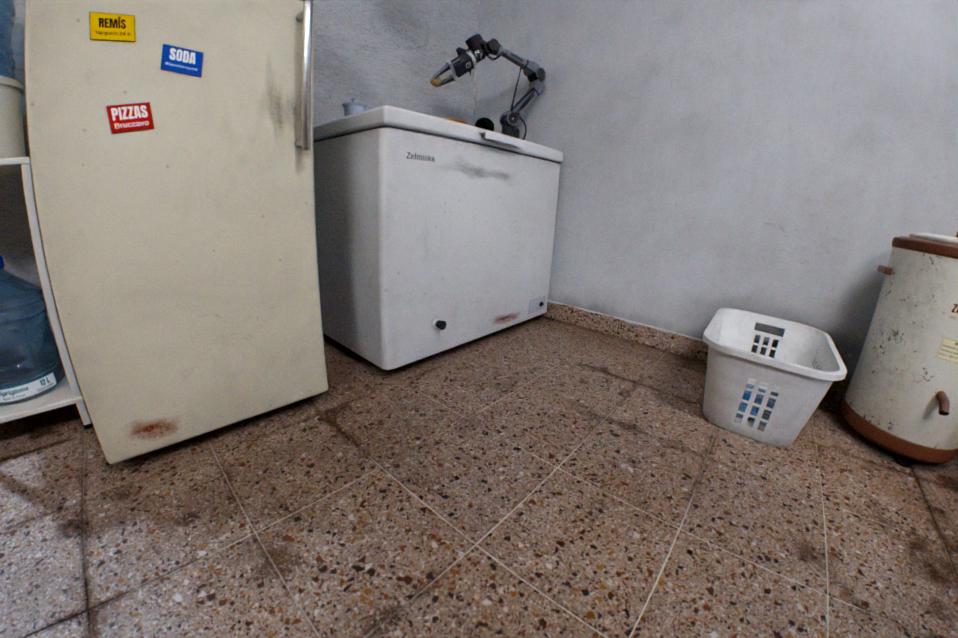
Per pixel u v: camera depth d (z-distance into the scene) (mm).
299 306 929
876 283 1006
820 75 988
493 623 489
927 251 691
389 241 1089
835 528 608
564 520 692
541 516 702
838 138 1002
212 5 595
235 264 783
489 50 1538
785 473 794
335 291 1342
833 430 960
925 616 380
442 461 855
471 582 557
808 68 1008
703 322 1465
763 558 569
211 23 606
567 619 494
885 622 396
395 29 1563
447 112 1932
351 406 1059
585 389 1229
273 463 794
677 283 1512
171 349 713
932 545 508
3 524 470
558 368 1381
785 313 1239
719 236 1359
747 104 1179
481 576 569
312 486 741
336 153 1168
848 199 1023
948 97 733
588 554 613
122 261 607
